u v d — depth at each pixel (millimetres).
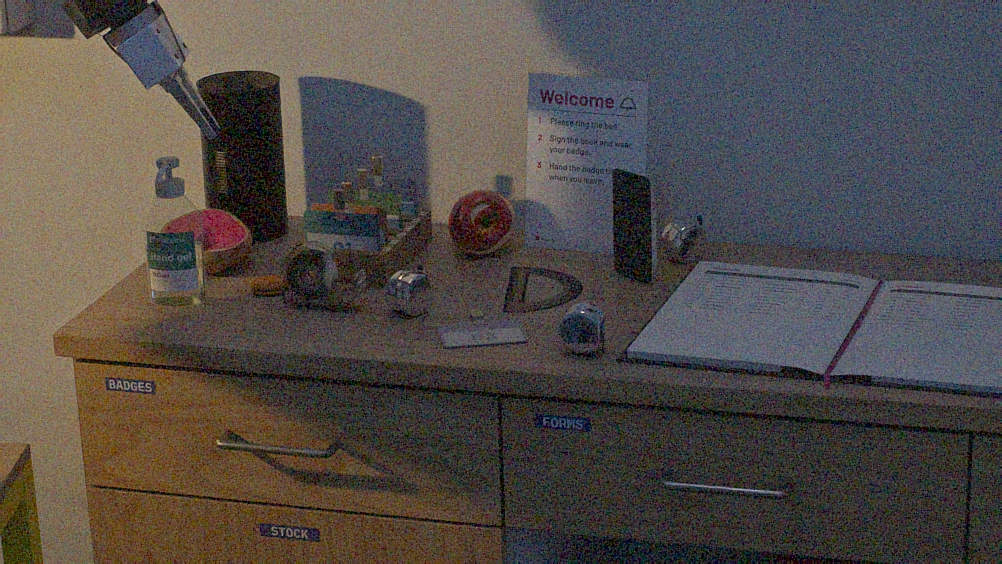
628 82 2824
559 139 2870
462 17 2933
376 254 2791
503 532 2629
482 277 2824
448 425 2596
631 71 2897
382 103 2999
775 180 2893
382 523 2659
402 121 3000
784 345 2560
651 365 2548
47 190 3172
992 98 2786
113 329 2695
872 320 2636
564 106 2860
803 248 2890
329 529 2680
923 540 2489
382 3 2955
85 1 2613
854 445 2475
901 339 2572
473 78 2955
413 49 2964
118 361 2697
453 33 2943
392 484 2639
